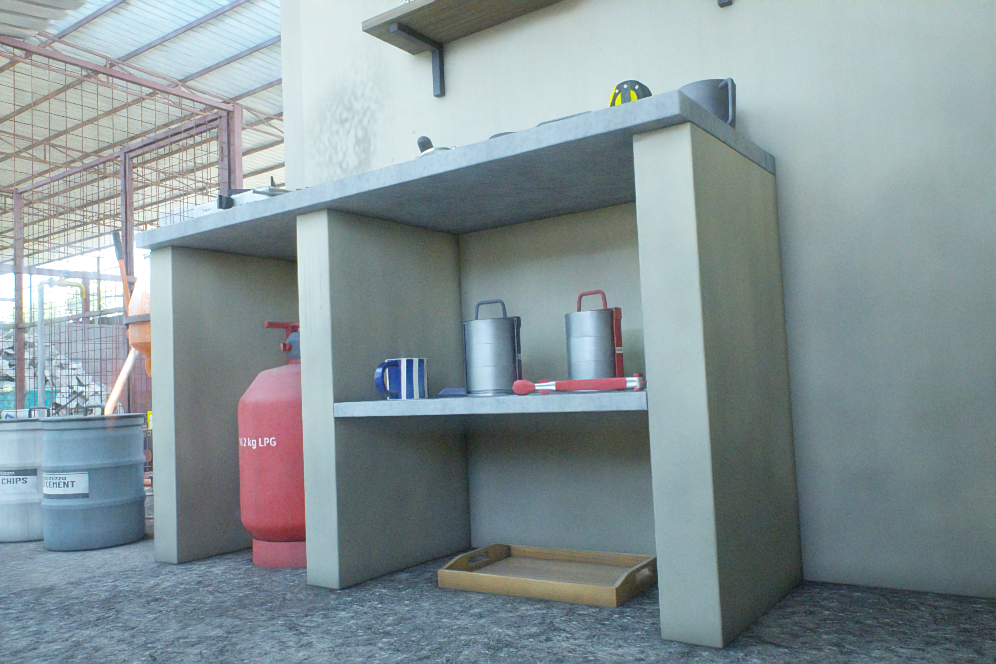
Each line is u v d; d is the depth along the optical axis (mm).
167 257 2060
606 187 1655
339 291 1732
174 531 2010
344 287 1745
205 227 1903
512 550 1874
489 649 1247
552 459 1913
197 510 2059
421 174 1513
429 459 1933
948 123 1449
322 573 1697
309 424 1733
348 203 1692
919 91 1478
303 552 1910
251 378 2227
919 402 1464
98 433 2287
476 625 1376
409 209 1774
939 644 1177
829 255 1561
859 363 1525
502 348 1664
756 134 1651
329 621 1441
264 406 1913
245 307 2228
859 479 1519
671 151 1264
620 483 1808
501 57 2032
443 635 1329
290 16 2510
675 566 1242
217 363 2141
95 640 1390
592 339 1574
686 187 1248
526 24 1990
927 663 1104
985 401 1404
